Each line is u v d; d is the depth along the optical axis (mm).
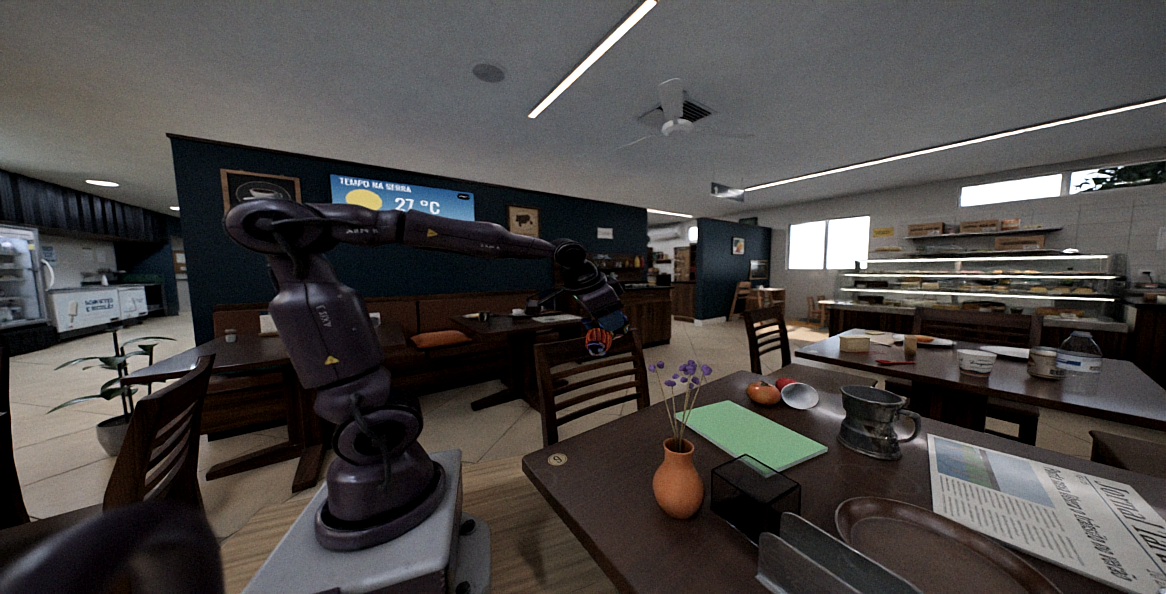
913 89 2030
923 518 400
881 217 4719
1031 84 1983
